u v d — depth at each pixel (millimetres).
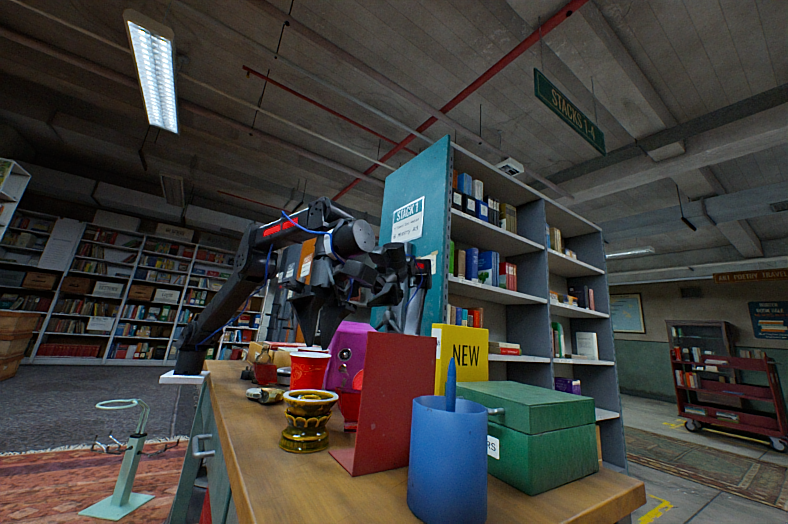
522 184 1936
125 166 5081
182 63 2798
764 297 5569
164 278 5500
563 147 3594
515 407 365
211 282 6010
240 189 4176
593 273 2445
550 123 3228
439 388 510
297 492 296
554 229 2191
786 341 5256
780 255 5524
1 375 3298
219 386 720
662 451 2958
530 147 3649
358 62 2181
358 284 789
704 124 2560
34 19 2572
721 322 5627
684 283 6532
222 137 3525
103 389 3358
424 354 423
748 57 2347
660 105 2727
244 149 3682
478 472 275
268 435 438
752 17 2075
